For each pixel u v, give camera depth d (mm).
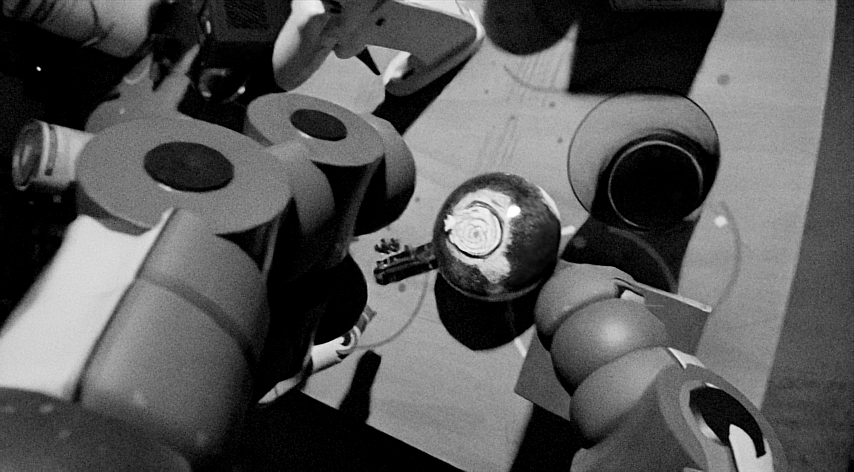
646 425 76
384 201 82
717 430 72
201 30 521
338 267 100
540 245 338
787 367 886
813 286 874
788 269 312
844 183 856
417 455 1280
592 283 101
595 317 96
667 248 353
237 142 62
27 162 671
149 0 686
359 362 485
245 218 51
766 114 324
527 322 402
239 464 1620
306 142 70
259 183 57
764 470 70
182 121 61
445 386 435
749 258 325
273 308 85
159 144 56
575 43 398
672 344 249
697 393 78
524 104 417
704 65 347
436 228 377
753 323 321
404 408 455
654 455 73
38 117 2625
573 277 104
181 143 56
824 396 848
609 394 85
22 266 1833
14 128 2532
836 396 837
